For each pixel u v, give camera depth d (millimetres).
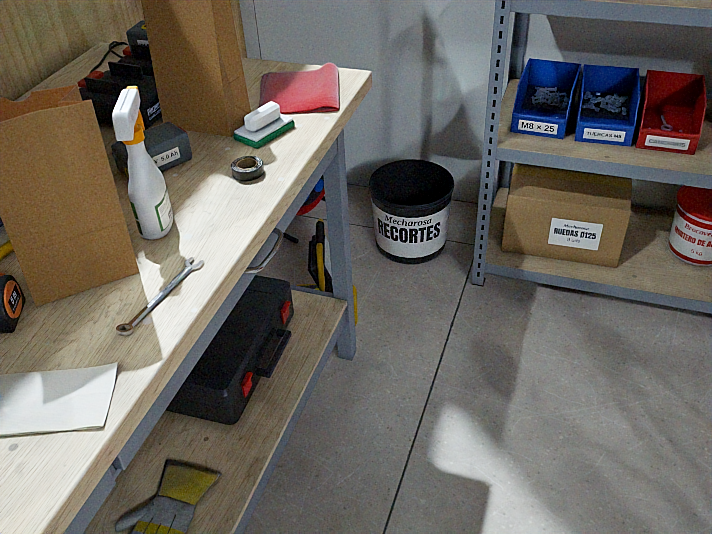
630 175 1919
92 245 1021
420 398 1988
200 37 1277
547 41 2226
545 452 1835
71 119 912
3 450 840
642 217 2417
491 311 2242
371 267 2432
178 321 996
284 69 1616
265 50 2575
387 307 2276
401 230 2332
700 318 2178
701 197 2165
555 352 2097
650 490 1738
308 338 1843
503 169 2548
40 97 946
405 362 2093
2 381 917
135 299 1036
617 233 2141
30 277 1001
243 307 1768
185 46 1298
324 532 1691
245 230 1153
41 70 1644
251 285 1827
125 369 931
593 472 1783
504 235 2266
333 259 1869
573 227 2172
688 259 2211
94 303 1033
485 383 2019
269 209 1195
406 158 2668
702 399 1943
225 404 1582
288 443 1891
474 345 2133
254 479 1527
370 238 2556
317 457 1853
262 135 1349
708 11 1608
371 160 2725
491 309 2249
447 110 2488
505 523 1688
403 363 2090
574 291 2296
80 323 1002
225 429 1632
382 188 2486
